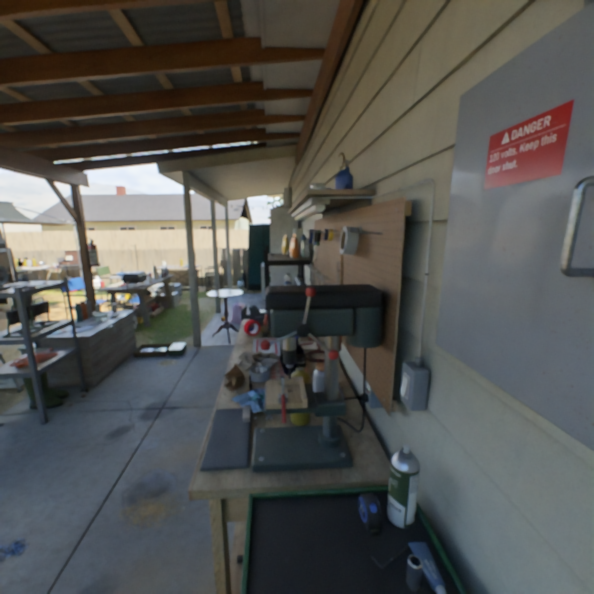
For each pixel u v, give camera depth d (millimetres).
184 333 5192
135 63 1920
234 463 1037
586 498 425
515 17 531
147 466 2264
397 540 731
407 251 962
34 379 2678
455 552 733
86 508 1926
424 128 838
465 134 477
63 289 5233
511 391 396
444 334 549
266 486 952
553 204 332
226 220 8036
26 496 2020
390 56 1057
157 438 2573
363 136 1378
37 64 1890
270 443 1101
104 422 2794
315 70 2233
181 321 5902
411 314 941
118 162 4123
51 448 2464
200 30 1872
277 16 1674
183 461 2312
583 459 420
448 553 759
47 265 9242
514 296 387
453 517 746
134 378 3637
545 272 343
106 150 3566
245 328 2314
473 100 457
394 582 645
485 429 620
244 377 1615
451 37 707
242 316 2574
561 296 325
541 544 502
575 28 303
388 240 958
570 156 312
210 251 9447
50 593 1475
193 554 1645
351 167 1616
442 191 756
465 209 481
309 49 1962
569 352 317
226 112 3042
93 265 4215
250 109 3100
